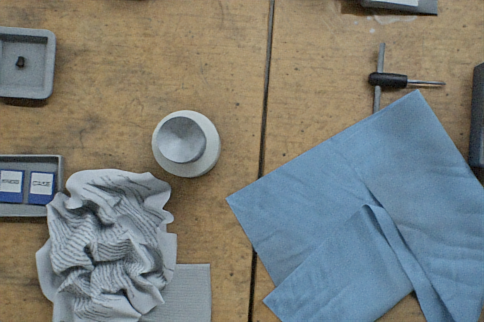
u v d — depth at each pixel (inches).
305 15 23.14
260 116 23.01
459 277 22.33
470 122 23.00
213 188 22.89
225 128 22.97
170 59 23.07
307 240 22.78
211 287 22.75
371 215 22.77
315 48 23.09
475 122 22.40
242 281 22.76
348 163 22.89
